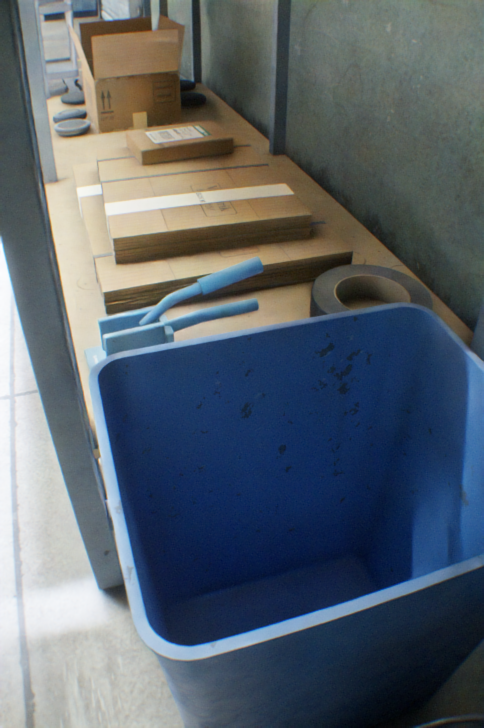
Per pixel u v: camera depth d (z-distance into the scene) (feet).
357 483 2.574
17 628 2.552
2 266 5.222
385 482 2.520
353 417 2.323
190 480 2.241
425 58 3.530
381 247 4.244
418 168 3.907
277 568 2.764
